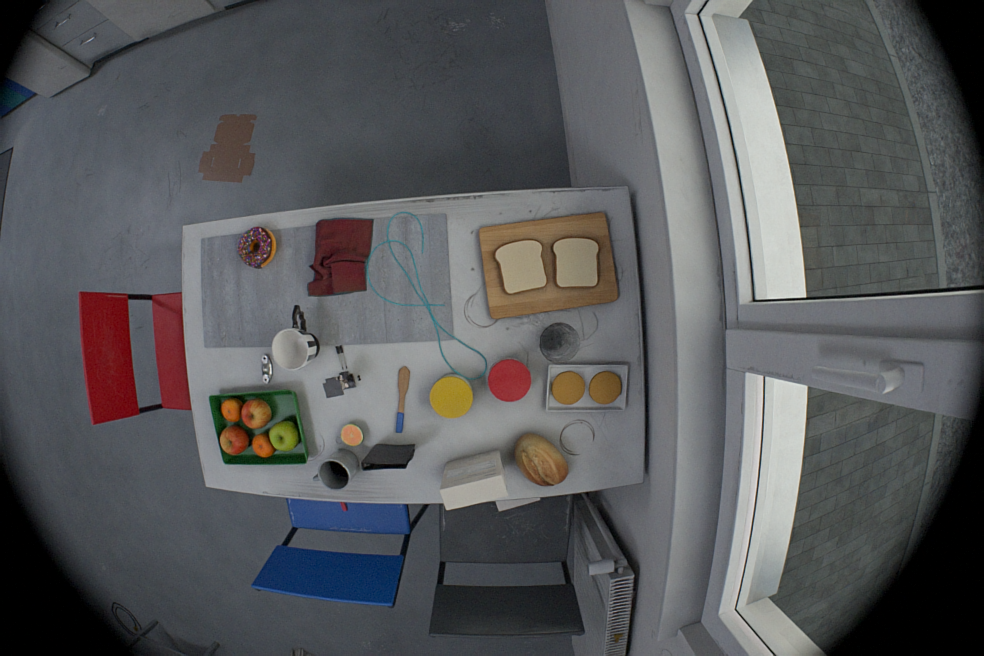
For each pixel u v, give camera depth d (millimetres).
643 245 1081
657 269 997
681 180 807
